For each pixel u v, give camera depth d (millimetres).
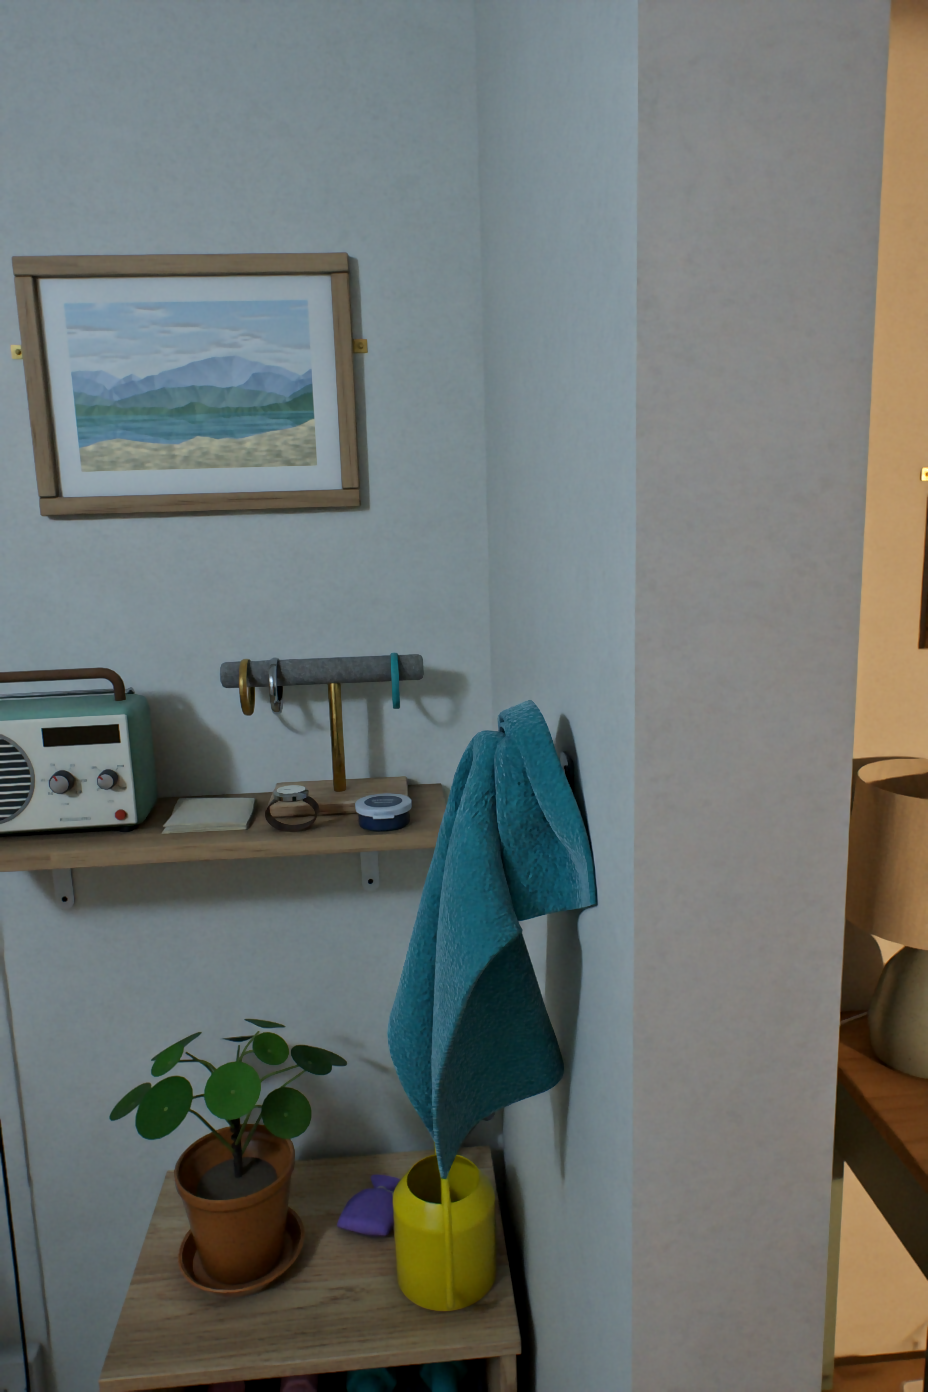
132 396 1158
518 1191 1210
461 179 1148
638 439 483
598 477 573
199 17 1094
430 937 718
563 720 730
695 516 493
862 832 1206
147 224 1130
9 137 1101
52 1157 1347
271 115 1119
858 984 1397
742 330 477
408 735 1273
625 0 467
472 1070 755
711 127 458
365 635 1243
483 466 1214
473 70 1127
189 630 1224
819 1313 593
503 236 952
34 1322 1395
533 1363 1126
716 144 459
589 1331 734
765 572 501
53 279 1127
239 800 1191
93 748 1095
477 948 641
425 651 1253
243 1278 1131
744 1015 549
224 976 1317
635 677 506
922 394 1241
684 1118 559
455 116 1134
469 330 1181
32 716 1088
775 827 529
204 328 1150
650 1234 572
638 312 471
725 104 456
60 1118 1337
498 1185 1413
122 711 1099
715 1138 563
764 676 512
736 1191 571
